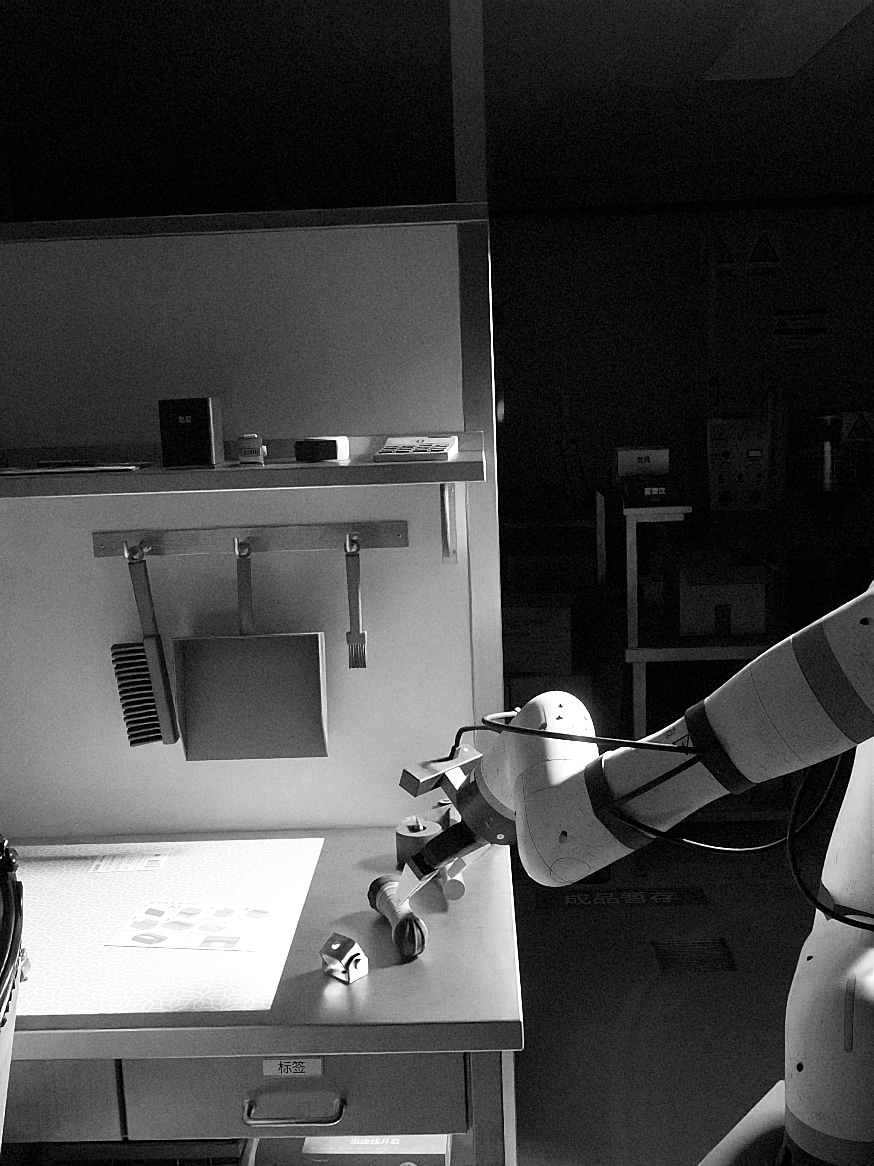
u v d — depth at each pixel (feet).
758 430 20.362
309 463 6.076
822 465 20.763
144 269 6.478
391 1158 6.464
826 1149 4.143
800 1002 4.176
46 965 5.414
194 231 6.436
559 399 22.816
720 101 13.758
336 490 6.639
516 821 4.558
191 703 6.669
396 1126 5.005
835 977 4.126
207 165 16.516
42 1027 4.894
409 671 6.789
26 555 6.741
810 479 20.910
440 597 6.718
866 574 21.185
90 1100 5.023
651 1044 9.583
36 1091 5.023
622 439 22.904
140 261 6.472
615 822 4.276
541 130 15.012
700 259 22.336
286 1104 5.002
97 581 6.754
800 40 11.164
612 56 11.596
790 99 13.796
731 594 12.644
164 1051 4.872
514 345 22.680
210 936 5.629
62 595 6.772
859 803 4.599
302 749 6.653
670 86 12.928
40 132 14.001
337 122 14.084
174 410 6.132
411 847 6.308
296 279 6.465
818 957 4.326
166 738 6.632
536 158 16.963
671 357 22.640
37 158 15.553
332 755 6.879
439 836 5.086
